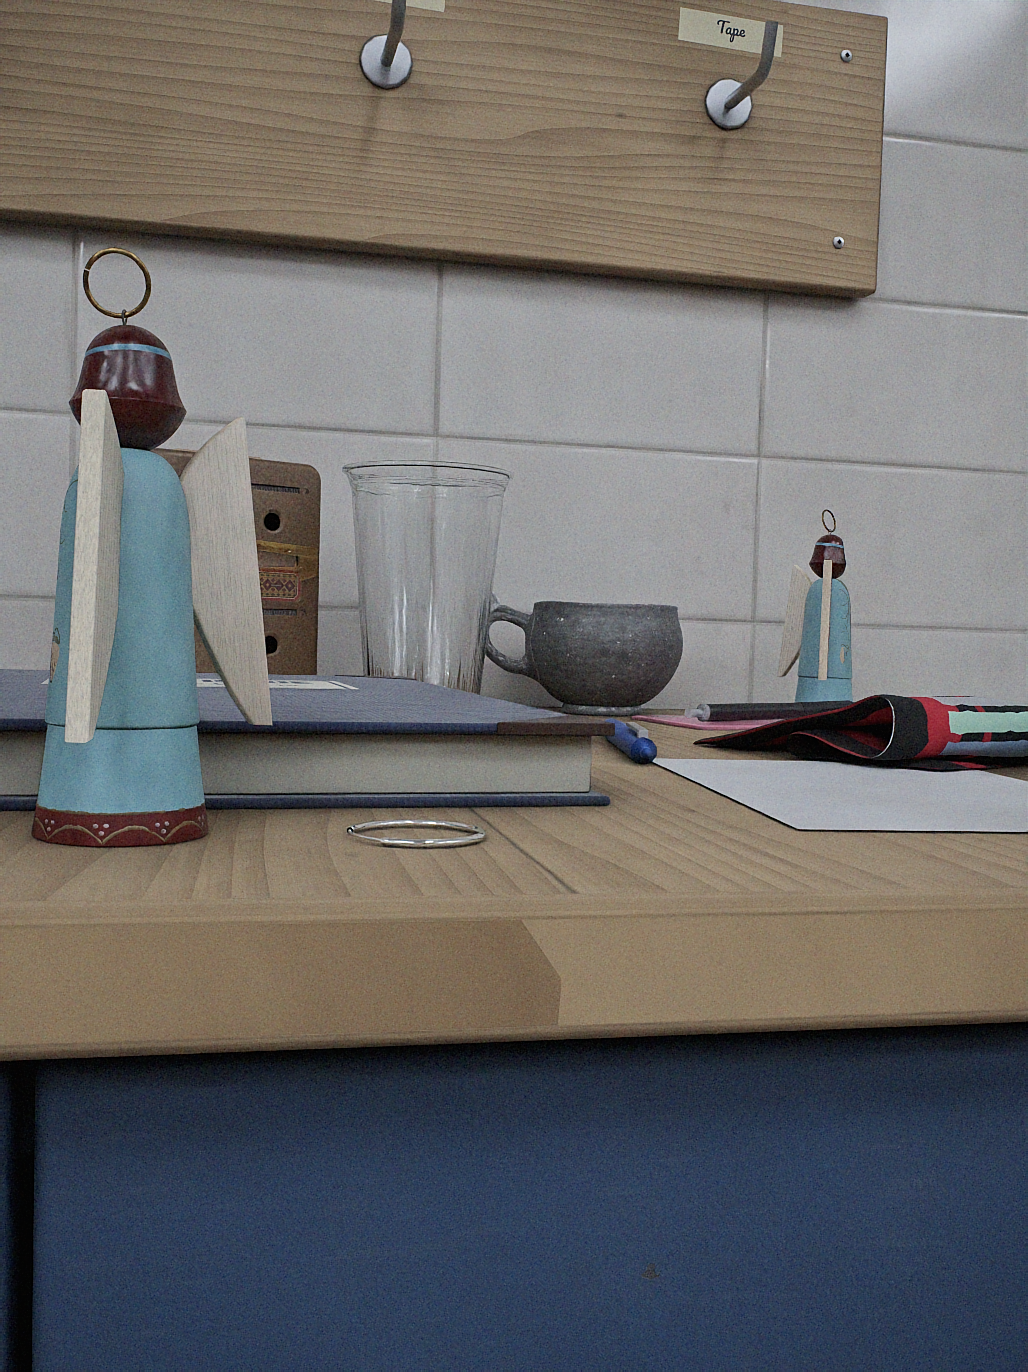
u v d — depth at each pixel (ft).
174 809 0.951
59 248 2.559
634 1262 0.894
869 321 2.930
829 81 2.808
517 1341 0.879
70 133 2.489
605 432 2.813
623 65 2.710
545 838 1.027
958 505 3.002
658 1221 0.896
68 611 0.938
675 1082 0.893
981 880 0.904
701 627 2.887
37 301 2.555
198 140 2.539
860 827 1.122
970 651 3.029
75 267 2.572
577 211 2.707
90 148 2.498
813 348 2.905
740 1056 0.903
